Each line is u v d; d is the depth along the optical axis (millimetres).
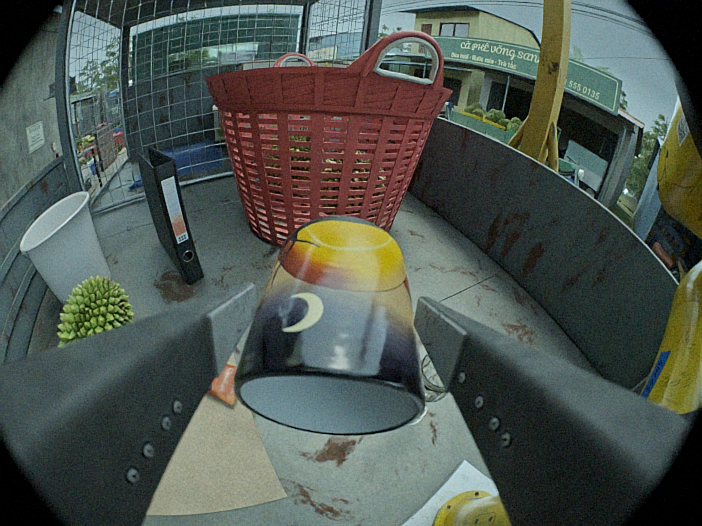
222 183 1055
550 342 529
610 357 391
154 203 507
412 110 467
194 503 221
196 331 51
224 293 75
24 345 253
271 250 722
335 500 277
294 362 74
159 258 648
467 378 56
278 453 332
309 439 359
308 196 984
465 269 736
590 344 463
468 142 746
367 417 123
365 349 80
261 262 680
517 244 682
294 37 1656
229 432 341
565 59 470
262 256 699
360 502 276
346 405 133
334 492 288
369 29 876
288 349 79
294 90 386
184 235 513
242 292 83
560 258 547
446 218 946
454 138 794
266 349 82
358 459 337
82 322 259
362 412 127
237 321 77
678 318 63
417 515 243
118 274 573
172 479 242
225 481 270
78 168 640
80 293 274
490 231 771
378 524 243
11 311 222
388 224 776
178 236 501
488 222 770
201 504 224
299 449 342
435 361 75
